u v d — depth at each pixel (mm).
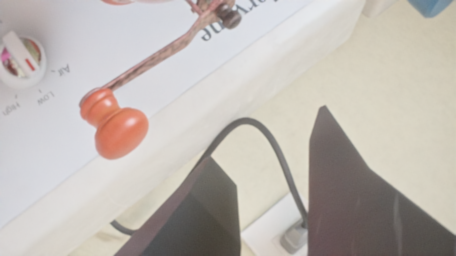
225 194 141
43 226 440
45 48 459
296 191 538
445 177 652
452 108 684
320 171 103
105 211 495
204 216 130
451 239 67
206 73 486
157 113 472
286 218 618
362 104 677
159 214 126
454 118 680
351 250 77
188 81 481
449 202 642
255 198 629
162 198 622
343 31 577
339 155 105
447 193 645
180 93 478
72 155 450
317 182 100
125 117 308
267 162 644
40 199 441
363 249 75
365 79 689
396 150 660
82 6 472
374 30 715
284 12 511
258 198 629
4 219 430
